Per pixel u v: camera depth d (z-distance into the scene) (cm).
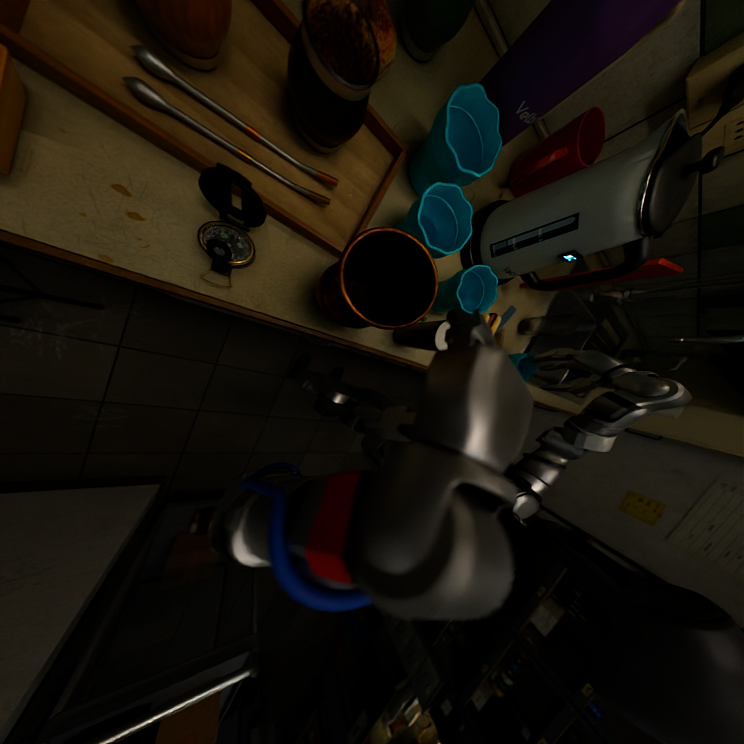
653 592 19.4
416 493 7.7
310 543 8.6
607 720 125.2
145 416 96.9
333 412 60.3
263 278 26.8
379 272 28.6
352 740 188.4
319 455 149.7
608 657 16.6
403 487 8.0
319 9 16.1
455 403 9.5
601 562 23.9
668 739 14.3
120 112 17.1
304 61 17.0
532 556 23.7
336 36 18.0
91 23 16.0
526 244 31.7
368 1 20.6
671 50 26.2
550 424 191.9
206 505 109.6
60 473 90.5
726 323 66.5
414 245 20.6
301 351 118.5
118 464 98.6
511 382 11.1
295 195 25.0
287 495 12.3
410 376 162.6
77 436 88.8
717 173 36.4
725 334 77.8
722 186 37.9
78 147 17.8
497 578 6.8
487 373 10.1
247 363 108.3
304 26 15.4
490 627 180.5
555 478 38.3
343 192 27.0
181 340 93.2
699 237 48.3
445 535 6.6
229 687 67.6
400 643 192.2
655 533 132.1
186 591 139.3
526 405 12.3
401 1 23.6
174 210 21.4
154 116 18.7
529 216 29.9
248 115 21.1
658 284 65.8
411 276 24.4
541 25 19.9
